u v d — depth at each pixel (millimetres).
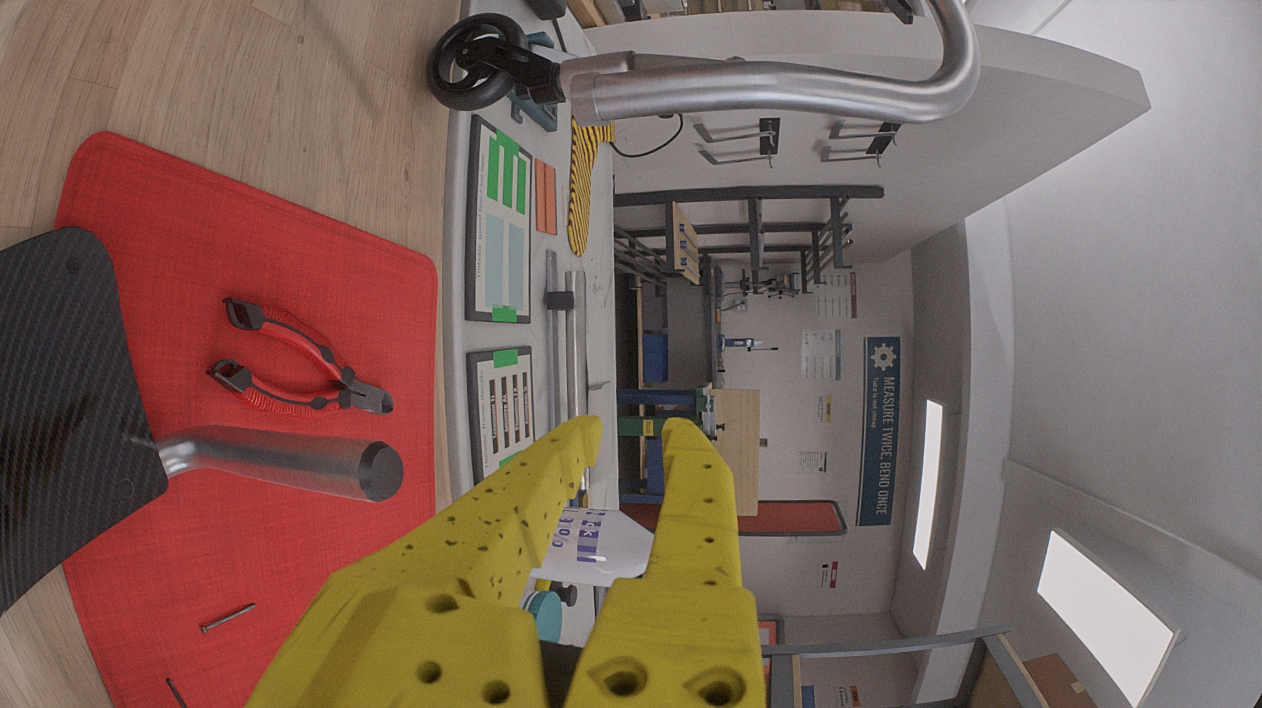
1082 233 1788
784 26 996
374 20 346
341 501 330
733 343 4579
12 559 56
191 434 185
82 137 125
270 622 243
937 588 3363
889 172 1805
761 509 3073
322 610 62
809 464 4673
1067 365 1980
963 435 2673
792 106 297
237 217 244
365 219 368
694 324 4906
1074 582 1487
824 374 4626
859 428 4557
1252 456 552
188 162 202
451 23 460
